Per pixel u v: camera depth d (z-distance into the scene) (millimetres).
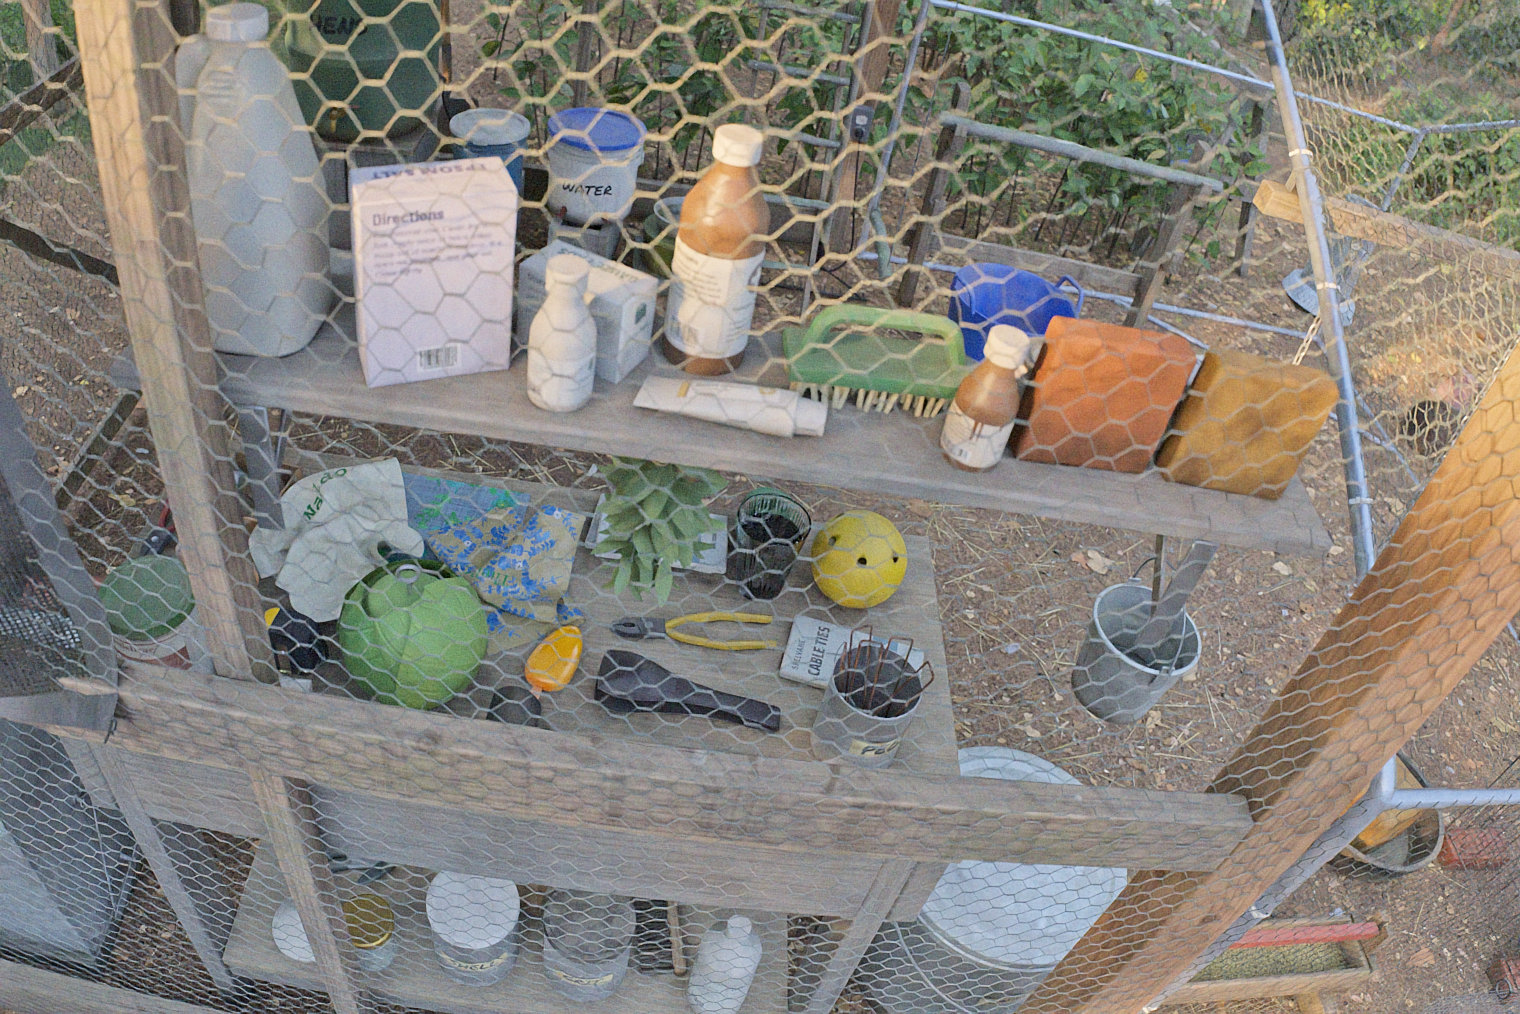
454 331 757
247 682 875
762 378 848
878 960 1708
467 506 1392
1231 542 824
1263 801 942
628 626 1289
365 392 753
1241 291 4296
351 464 1414
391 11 2746
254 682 878
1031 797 935
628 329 787
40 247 1950
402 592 1097
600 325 783
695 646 1289
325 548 1248
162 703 845
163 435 699
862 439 812
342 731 854
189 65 645
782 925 1666
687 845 1138
